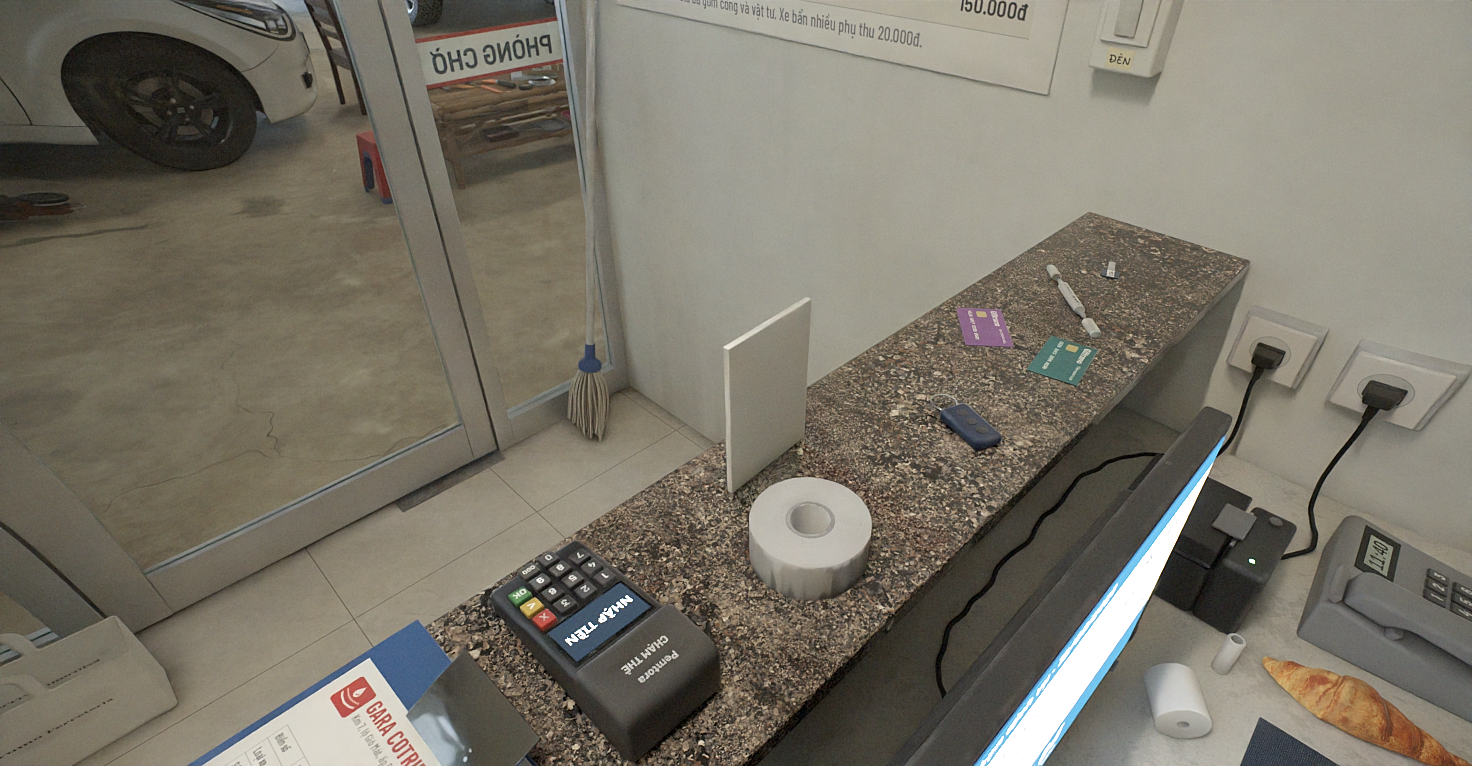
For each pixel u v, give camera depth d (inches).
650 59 70.56
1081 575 18.80
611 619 20.38
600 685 18.24
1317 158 37.83
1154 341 34.50
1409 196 36.33
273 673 66.77
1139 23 38.94
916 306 60.27
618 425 94.99
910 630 36.26
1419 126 35.28
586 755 18.82
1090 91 44.06
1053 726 23.43
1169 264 40.81
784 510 23.60
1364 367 39.17
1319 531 41.61
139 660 61.19
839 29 54.19
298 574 75.66
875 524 25.16
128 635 62.83
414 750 18.70
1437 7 33.89
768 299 73.14
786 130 62.23
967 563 39.62
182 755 61.58
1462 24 33.72
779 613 22.27
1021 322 35.80
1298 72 37.00
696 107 68.85
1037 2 43.79
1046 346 34.01
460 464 87.78
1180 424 48.81
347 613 71.89
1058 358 33.23
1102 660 25.98
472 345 81.87
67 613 65.91
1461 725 33.45
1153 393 49.24
